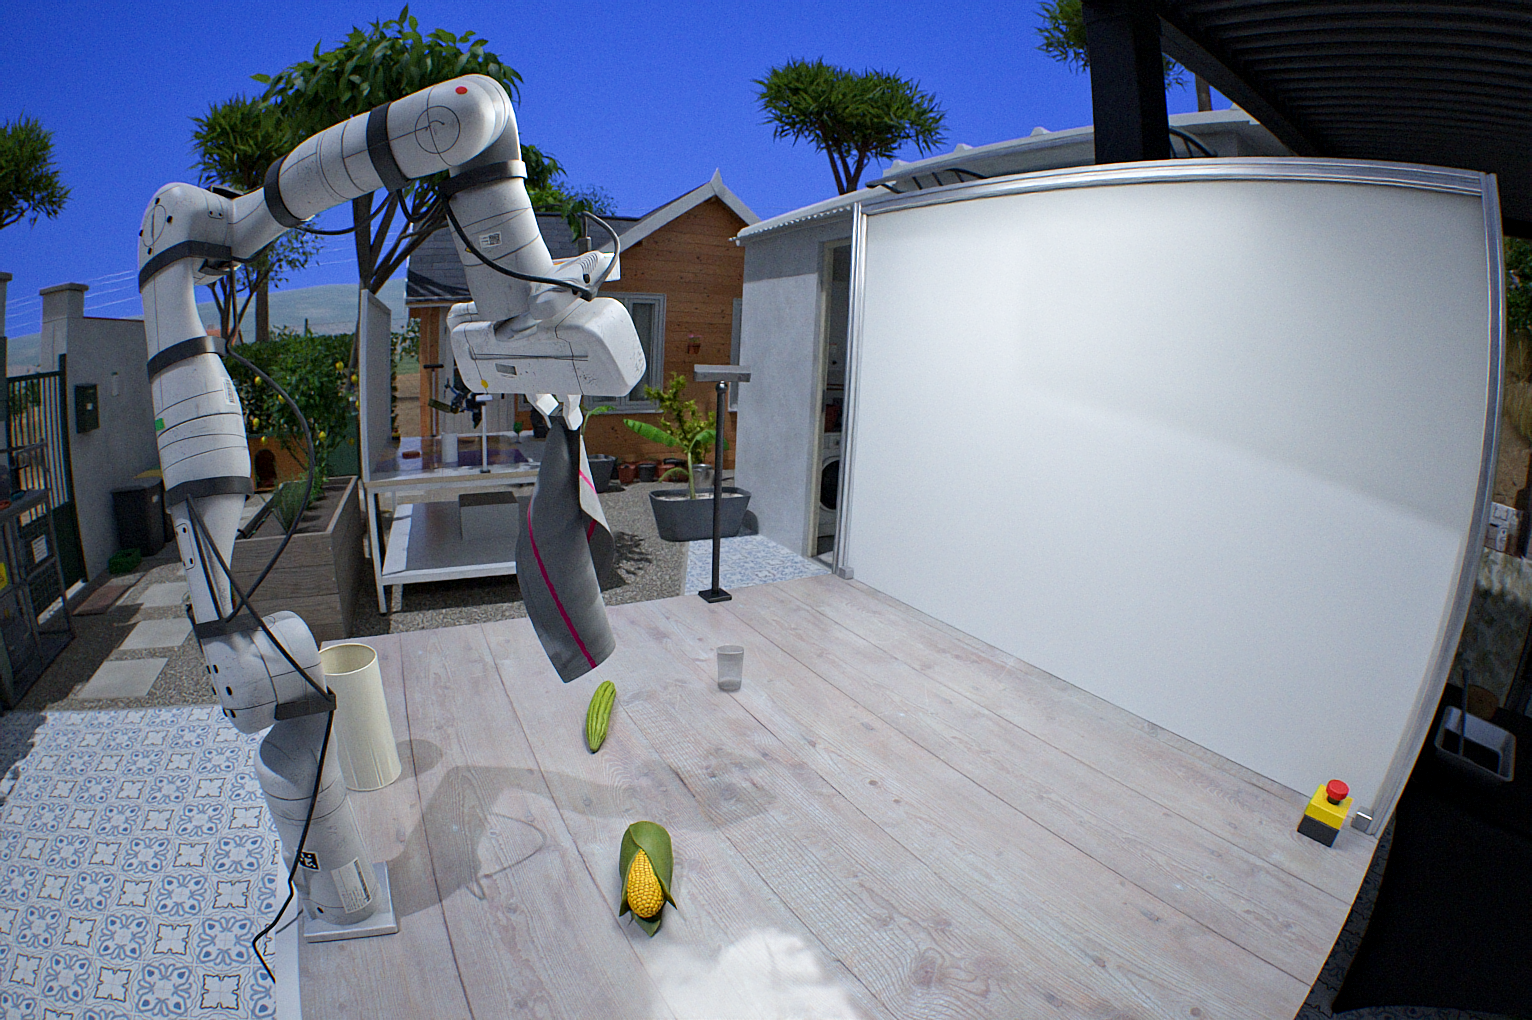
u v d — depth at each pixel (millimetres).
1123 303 1023
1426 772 905
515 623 1359
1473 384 506
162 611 2943
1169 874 660
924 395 1487
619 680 1159
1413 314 575
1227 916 565
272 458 6500
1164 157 1016
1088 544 1148
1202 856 681
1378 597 670
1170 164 856
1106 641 1122
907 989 538
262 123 2484
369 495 3225
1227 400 879
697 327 7738
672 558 4809
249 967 1060
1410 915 825
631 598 4002
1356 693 697
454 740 911
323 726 496
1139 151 986
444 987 480
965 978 547
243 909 1240
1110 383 1072
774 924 630
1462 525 543
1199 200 852
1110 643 1115
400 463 3738
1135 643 1067
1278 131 1487
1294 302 747
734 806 836
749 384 5485
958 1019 495
